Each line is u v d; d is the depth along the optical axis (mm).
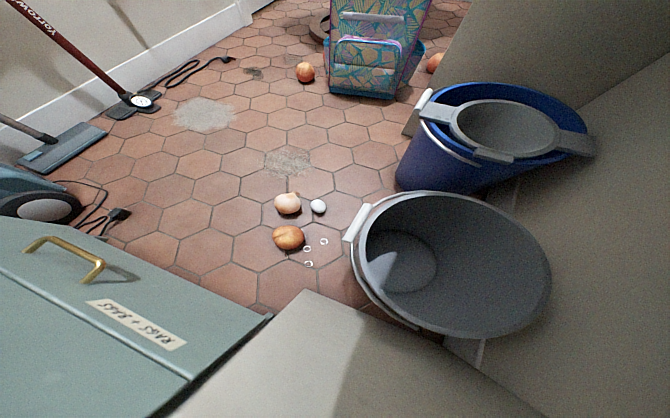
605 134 357
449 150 350
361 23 575
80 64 693
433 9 1169
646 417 173
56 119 706
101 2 664
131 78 821
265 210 583
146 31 792
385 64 637
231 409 82
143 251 534
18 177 478
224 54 980
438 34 1035
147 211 589
